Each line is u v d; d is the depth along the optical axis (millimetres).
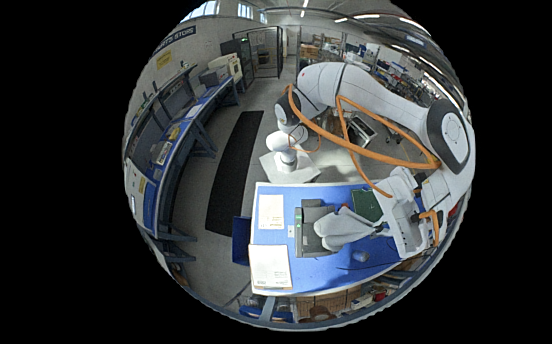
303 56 1030
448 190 61
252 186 1573
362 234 240
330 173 1765
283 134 626
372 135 1695
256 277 383
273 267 438
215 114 2514
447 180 68
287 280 393
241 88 3051
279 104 312
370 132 1735
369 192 720
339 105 197
